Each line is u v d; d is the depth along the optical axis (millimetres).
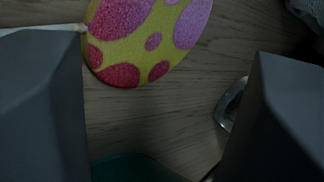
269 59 54
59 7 103
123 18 116
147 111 185
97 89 142
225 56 216
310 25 270
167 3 129
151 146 218
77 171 57
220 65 219
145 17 124
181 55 159
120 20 116
